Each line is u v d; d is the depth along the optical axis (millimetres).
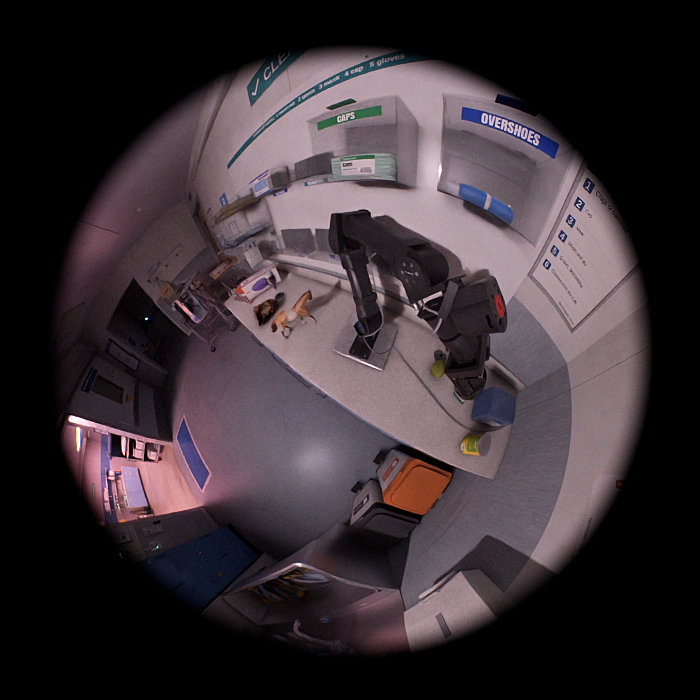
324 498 922
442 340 210
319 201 361
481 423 395
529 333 248
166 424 1044
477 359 176
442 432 412
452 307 148
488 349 184
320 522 769
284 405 1364
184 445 989
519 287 203
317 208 394
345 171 163
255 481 960
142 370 824
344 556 232
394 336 583
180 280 1315
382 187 238
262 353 1657
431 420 438
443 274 164
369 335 482
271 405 1366
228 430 1216
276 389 1444
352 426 1251
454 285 125
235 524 542
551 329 149
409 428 435
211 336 1908
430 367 527
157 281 781
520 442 241
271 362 1593
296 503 878
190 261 1324
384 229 193
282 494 919
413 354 557
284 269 883
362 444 1169
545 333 180
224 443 1134
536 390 270
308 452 1149
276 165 206
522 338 285
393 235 179
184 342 1975
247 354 1668
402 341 586
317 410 1334
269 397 1405
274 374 1523
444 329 184
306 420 1292
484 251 222
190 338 1992
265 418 1302
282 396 1408
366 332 464
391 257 197
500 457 295
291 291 778
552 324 139
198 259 1475
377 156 108
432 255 152
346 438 1203
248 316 723
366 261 342
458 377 212
